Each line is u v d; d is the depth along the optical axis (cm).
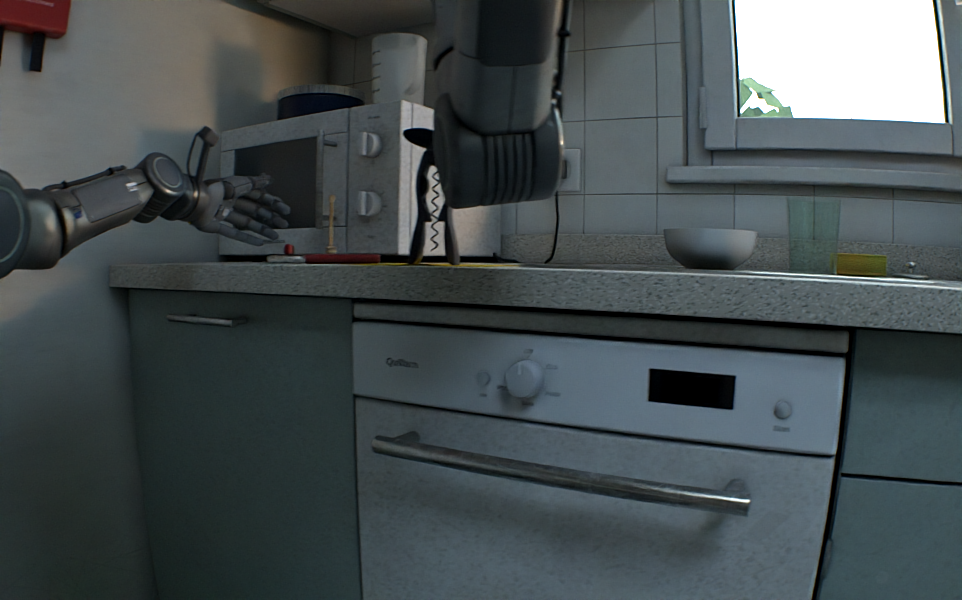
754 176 111.7
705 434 64.2
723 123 116.8
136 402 114.8
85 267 106.6
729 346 64.7
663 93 120.3
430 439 80.8
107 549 111.6
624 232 126.9
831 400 57.8
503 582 77.6
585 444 71.0
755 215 114.4
